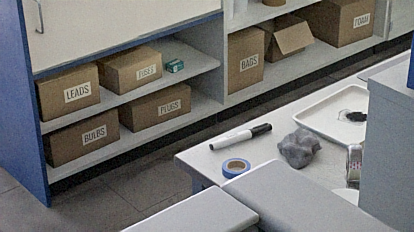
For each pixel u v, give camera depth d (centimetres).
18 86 247.9
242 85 312.7
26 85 242.5
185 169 144.6
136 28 260.1
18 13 228.7
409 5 354.7
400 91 97.3
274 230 77.8
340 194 121.7
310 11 352.2
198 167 142.4
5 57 248.1
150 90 277.4
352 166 132.6
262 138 150.7
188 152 146.7
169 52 302.0
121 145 278.9
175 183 277.1
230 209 79.5
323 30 349.2
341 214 78.5
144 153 292.1
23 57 236.8
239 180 83.7
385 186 104.9
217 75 299.4
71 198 270.2
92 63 262.8
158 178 279.9
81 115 261.6
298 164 141.0
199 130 306.7
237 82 309.9
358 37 350.5
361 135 150.7
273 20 352.5
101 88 277.3
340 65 350.2
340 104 161.2
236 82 309.5
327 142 149.2
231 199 80.9
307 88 336.9
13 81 249.8
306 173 140.3
